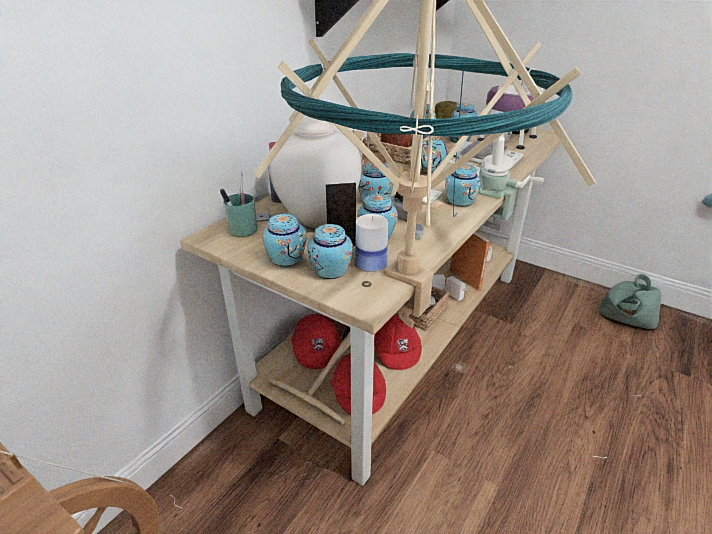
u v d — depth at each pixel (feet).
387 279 3.524
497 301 7.282
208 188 4.230
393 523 4.418
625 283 6.913
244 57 4.110
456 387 5.820
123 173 3.518
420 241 3.998
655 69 6.015
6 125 2.813
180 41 3.568
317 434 5.243
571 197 7.335
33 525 2.019
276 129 4.714
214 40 3.810
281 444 5.135
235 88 4.134
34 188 3.046
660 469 4.890
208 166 4.153
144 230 3.818
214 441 5.165
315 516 4.473
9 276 3.085
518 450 5.076
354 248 3.899
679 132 6.170
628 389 5.797
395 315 5.575
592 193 7.131
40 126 2.964
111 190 3.481
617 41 6.108
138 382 4.254
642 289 7.107
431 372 6.031
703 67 5.739
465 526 4.396
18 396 3.382
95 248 3.518
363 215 3.591
